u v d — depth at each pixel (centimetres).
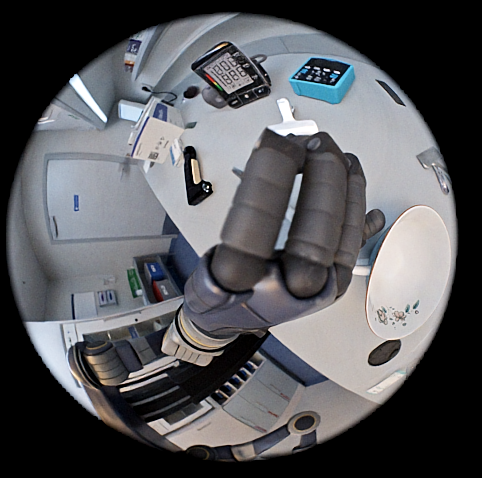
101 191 88.6
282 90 11.5
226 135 20.3
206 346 8.3
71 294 69.7
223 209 21.4
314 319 12.2
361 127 6.2
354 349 7.3
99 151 63.2
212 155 22.8
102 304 98.1
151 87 27.8
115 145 73.3
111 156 76.7
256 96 14.0
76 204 68.2
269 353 107.3
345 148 8.8
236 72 9.4
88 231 94.2
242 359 41.4
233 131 19.1
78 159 47.1
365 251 8.8
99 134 51.3
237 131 18.6
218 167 21.8
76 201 66.9
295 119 12.0
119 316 71.3
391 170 5.2
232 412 34.6
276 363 97.8
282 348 98.0
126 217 130.3
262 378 73.5
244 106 17.0
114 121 54.4
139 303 141.9
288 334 14.4
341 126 8.1
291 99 11.2
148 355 18.3
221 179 21.4
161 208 162.4
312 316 12.5
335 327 10.2
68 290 69.2
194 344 8.3
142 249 176.1
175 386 20.5
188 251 192.3
